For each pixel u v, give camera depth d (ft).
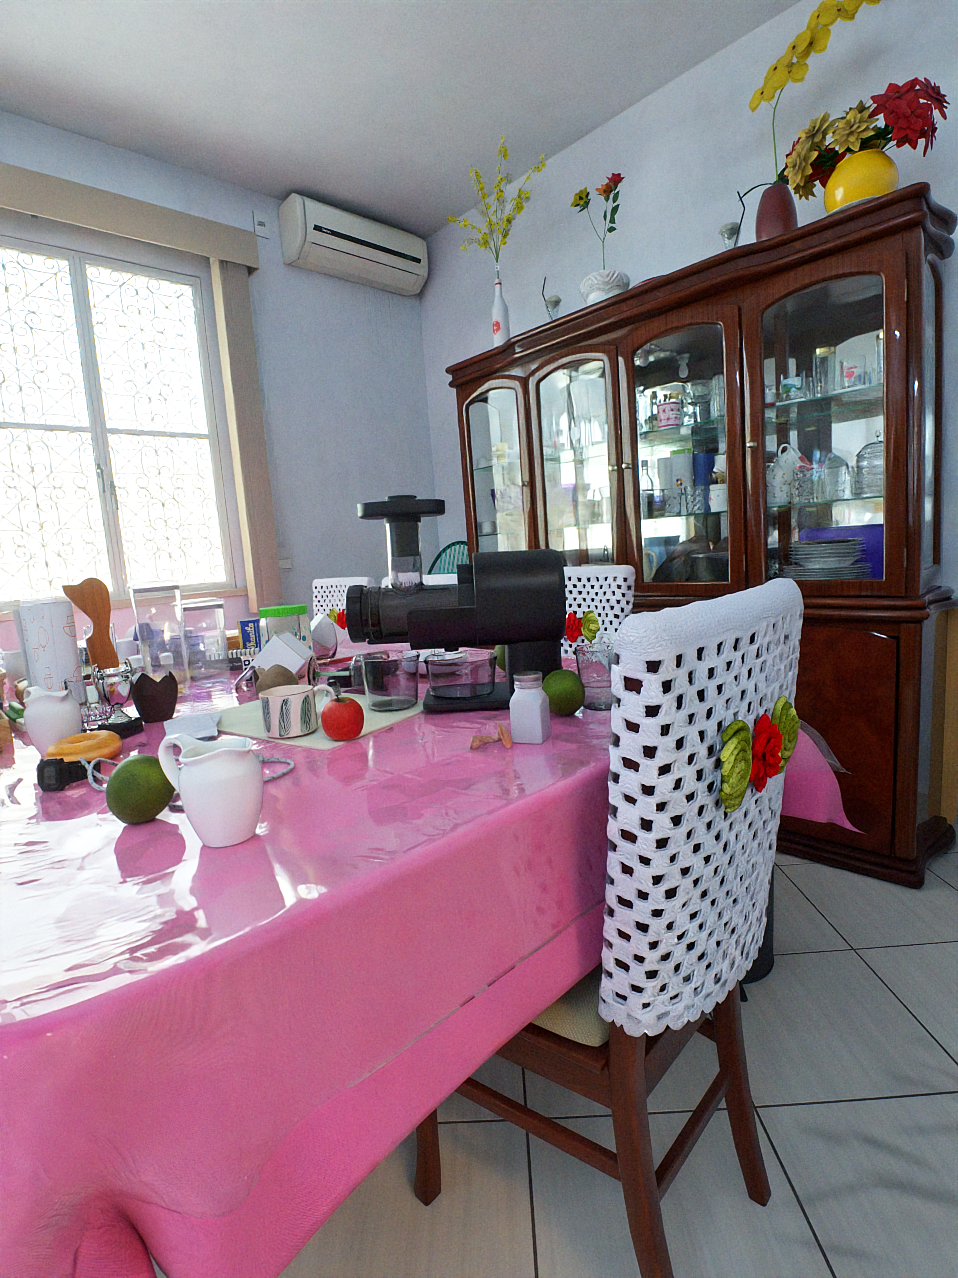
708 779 2.072
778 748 2.280
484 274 10.649
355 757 2.834
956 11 5.752
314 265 10.095
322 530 10.746
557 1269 2.863
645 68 7.604
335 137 8.500
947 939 4.942
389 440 11.612
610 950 2.208
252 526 9.485
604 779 2.351
